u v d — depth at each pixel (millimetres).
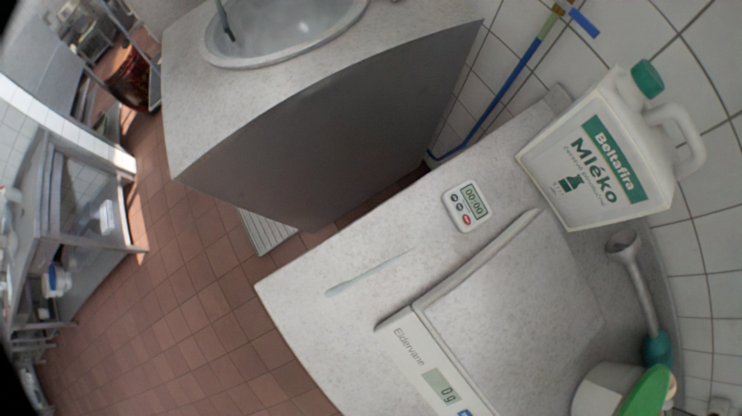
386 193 1285
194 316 1017
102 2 196
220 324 1027
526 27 386
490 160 402
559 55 362
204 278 1089
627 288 347
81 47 1120
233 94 301
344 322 321
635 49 215
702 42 99
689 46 124
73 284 718
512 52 463
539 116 438
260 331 1043
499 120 644
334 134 467
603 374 260
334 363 301
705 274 191
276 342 1035
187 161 269
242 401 900
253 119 292
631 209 224
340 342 312
